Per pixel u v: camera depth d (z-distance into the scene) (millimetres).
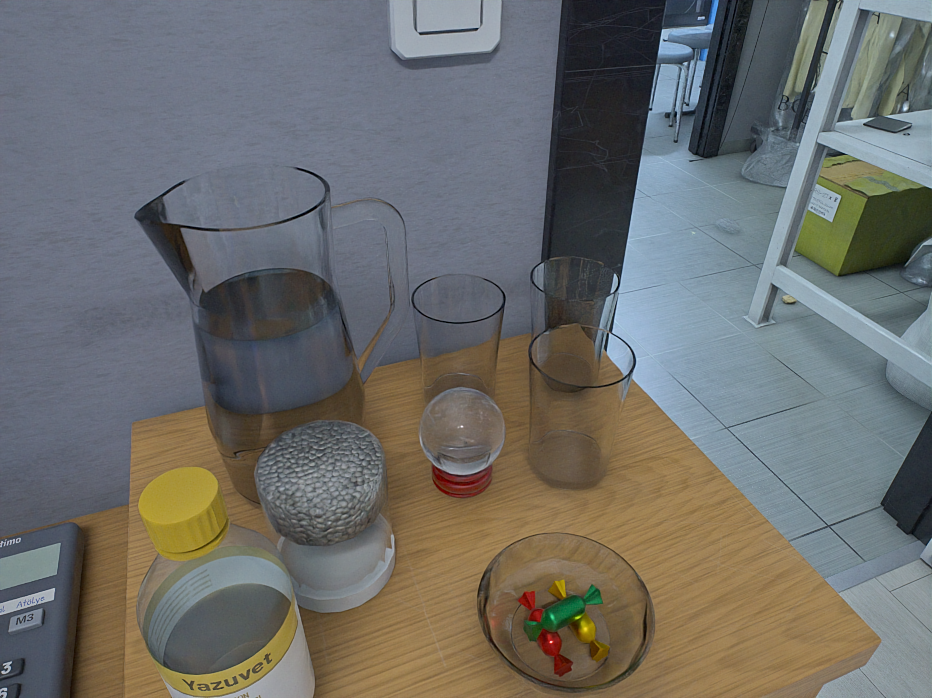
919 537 1453
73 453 538
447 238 555
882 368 1964
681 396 1855
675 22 4929
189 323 513
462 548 426
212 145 447
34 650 431
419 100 482
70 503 564
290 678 291
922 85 3056
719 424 1762
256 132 453
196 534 235
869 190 2268
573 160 541
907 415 1794
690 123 3889
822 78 1734
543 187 562
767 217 2826
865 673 1214
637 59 512
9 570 480
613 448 500
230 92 433
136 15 392
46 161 416
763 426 1756
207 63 419
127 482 573
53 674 420
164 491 240
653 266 2470
